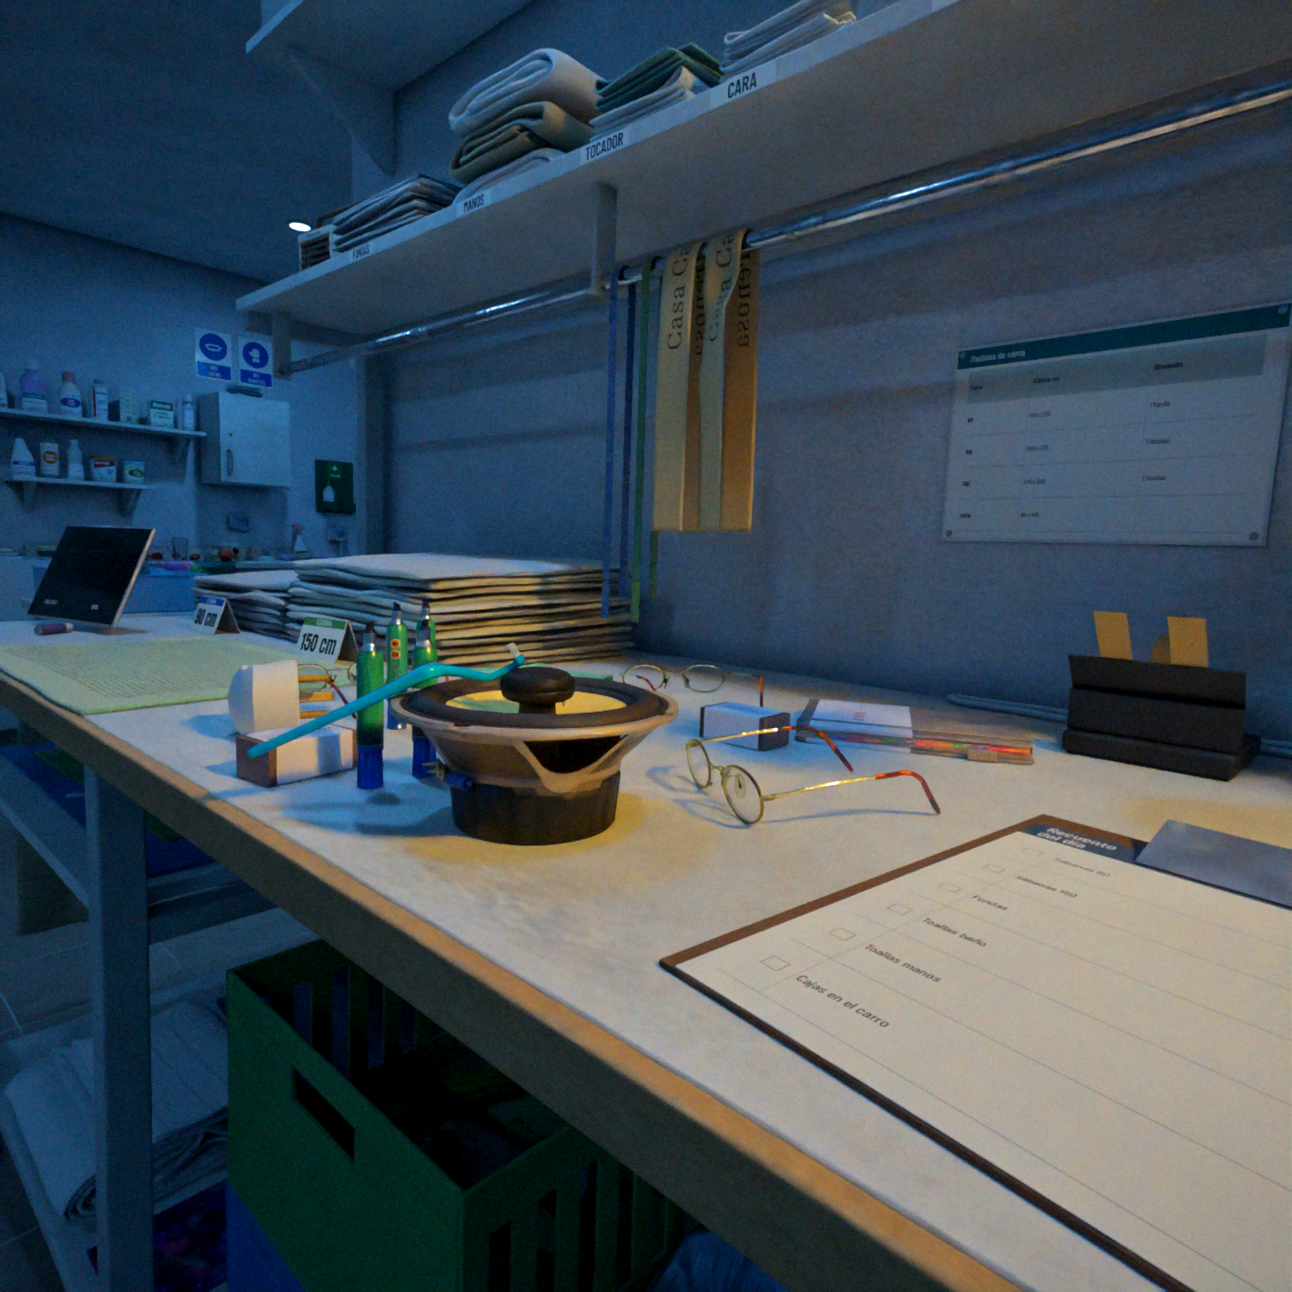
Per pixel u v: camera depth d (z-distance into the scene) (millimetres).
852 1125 237
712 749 673
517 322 1428
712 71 910
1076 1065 264
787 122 817
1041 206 884
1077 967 327
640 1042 272
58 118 3204
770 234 812
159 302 4722
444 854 428
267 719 630
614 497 1345
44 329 4362
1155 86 743
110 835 785
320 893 397
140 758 591
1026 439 903
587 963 322
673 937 346
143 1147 837
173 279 4761
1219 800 582
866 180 936
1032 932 356
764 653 1160
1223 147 777
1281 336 753
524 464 1497
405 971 346
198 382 4903
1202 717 646
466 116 1120
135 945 811
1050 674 904
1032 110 785
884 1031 278
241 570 4635
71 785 1160
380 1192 616
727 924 360
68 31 2647
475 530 1612
